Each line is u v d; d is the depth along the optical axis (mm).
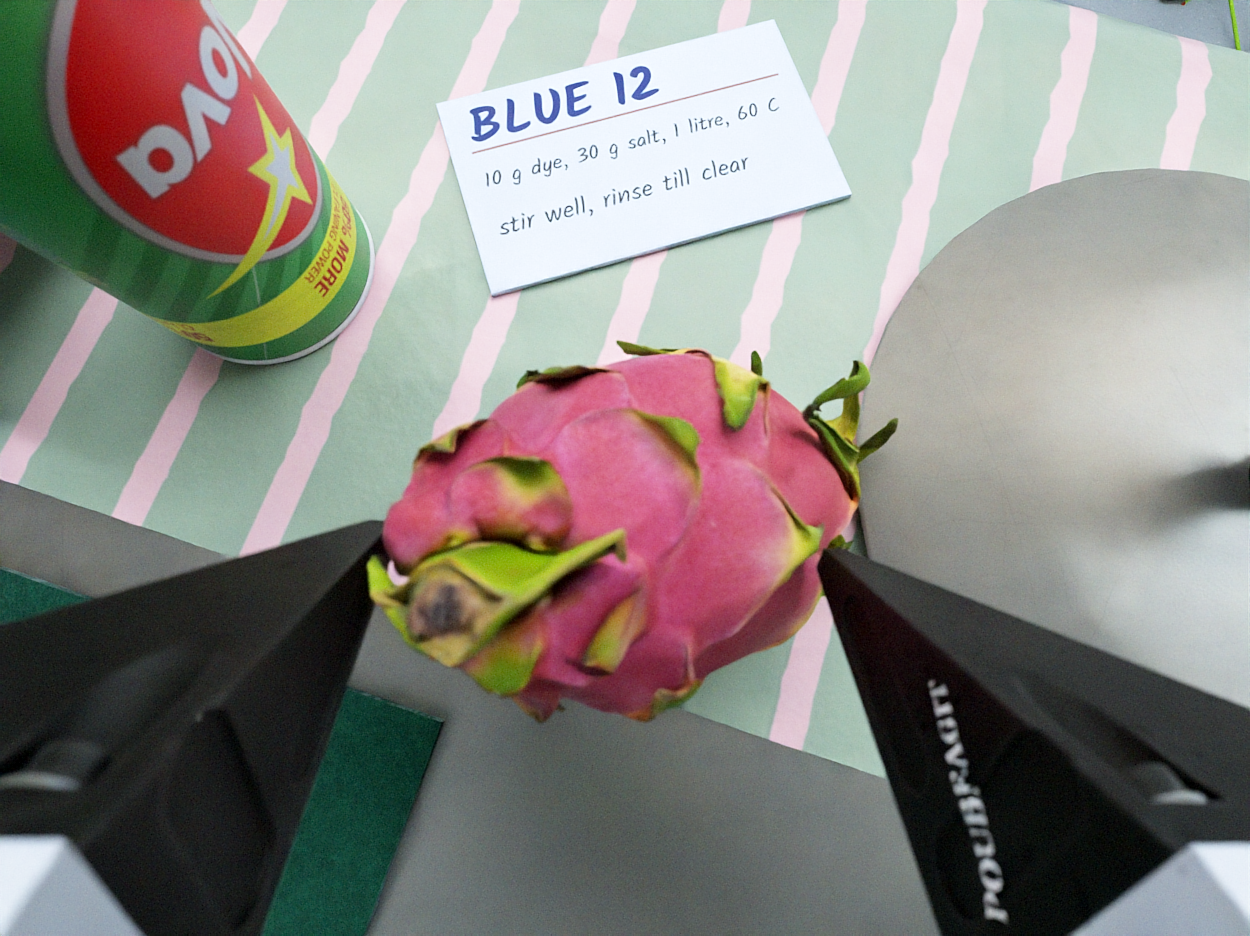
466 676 167
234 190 129
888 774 82
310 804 156
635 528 88
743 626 106
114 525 175
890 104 207
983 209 200
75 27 91
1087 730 63
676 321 190
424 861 157
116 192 112
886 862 159
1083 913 52
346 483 178
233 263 140
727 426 100
